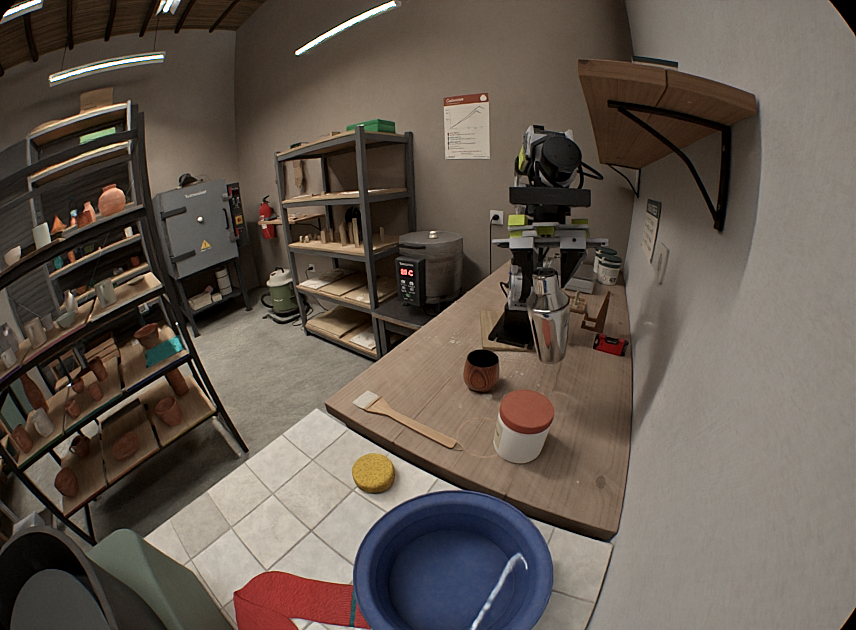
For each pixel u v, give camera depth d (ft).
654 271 2.039
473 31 3.803
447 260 5.172
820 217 0.179
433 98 4.986
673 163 1.481
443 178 5.758
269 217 8.576
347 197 5.287
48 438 1.434
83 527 1.940
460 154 5.302
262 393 6.125
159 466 3.873
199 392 4.275
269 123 7.919
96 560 0.352
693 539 0.427
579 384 2.051
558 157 1.174
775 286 0.390
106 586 0.215
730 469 0.421
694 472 0.612
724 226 0.732
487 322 2.907
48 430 1.478
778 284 0.375
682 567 0.394
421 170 5.941
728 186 0.662
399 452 1.708
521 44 3.550
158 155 6.890
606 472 1.341
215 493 1.247
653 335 1.732
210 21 5.246
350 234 6.440
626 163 2.924
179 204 6.598
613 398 1.868
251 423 5.268
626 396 1.865
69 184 4.236
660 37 1.085
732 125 0.520
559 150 1.173
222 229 8.167
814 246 0.216
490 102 4.470
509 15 3.290
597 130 1.429
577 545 1.002
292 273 7.489
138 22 2.836
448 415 1.880
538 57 3.548
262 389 6.251
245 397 5.970
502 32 3.569
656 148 1.481
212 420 5.223
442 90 4.803
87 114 3.100
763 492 0.253
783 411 0.283
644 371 1.746
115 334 7.265
